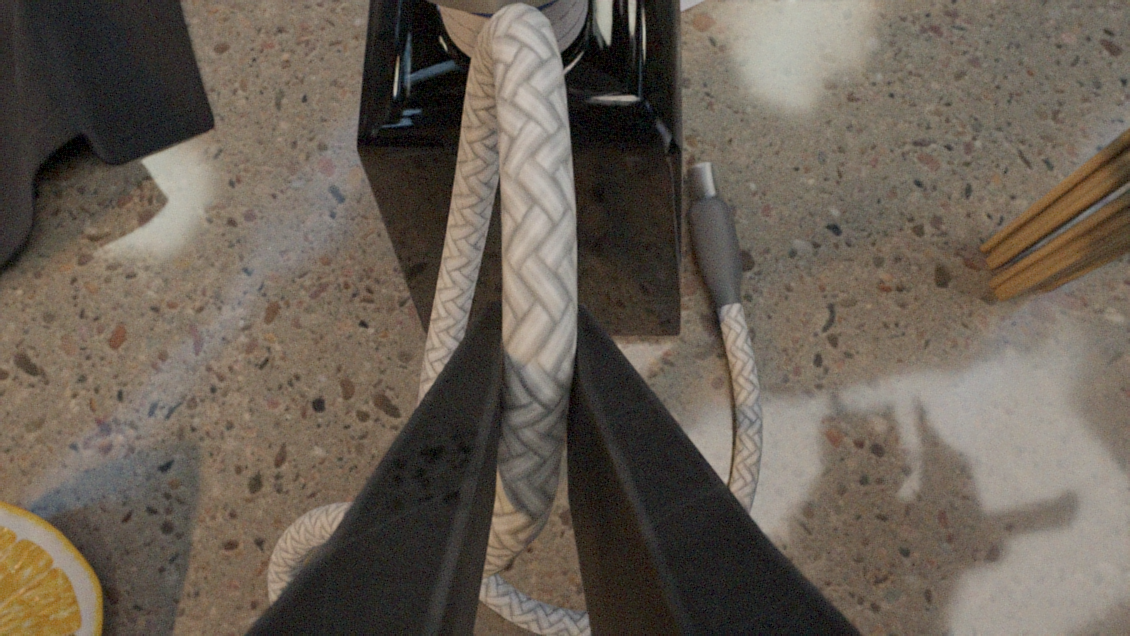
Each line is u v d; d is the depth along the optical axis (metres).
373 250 0.275
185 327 0.270
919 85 0.284
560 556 0.249
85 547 0.254
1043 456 0.252
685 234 0.273
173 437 0.261
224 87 0.292
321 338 0.268
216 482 0.257
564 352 0.086
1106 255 0.229
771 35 0.290
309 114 0.288
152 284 0.274
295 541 0.187
